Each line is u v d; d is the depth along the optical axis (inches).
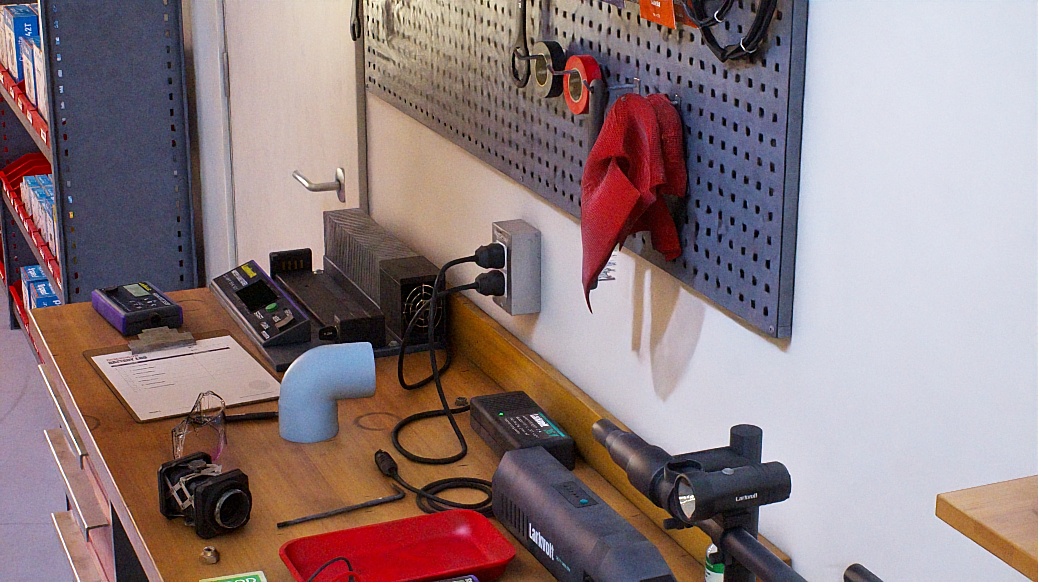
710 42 72.29
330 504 86.35
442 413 97.14
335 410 94.21
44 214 181.09
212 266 172.20
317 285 115.87
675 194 76.52
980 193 59.47
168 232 171.83
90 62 164.28
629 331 86.26
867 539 68.57
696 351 79.97
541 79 87.98
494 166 98.06
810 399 71.27
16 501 170.05
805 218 69.97
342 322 104.47
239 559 80.79
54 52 162.76
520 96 93.42
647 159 76.25
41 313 113.37
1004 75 57.57
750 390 75.77
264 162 148.83
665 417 83.71
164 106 168.15
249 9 147.36
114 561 101.32
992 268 59.35
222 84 157.25
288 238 144.52
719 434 78.87
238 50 152.53
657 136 75.41
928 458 64.12
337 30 125.14
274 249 149.22
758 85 70.58
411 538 82.12
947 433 62.86
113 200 168.83
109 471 90.05
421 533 82.30
